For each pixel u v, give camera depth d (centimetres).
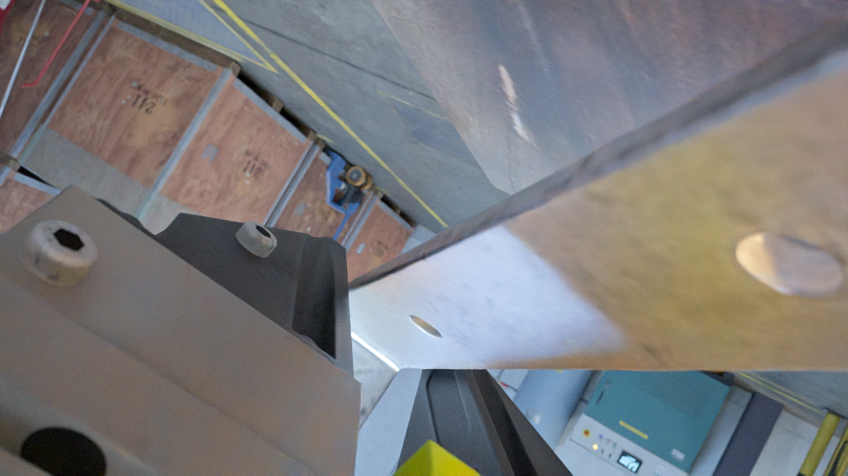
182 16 412.7
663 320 6.2
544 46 13.8
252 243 10.3
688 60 11.5
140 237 7.7
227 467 5.9
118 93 475.4
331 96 400.4
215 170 480.5
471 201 480.4
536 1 12.3
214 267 8.9
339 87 368.2
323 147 581.8
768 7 9.2
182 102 455.4
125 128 464.4
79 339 5.8
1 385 5.0
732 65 11.0
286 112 547.3
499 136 21.4
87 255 6.4
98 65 489.0
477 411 12.0
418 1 15.1
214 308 7.7
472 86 18.4
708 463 658.1
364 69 309.1
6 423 5.2
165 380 6.2
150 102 463.9
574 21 12.3
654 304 6.0
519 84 16.4
